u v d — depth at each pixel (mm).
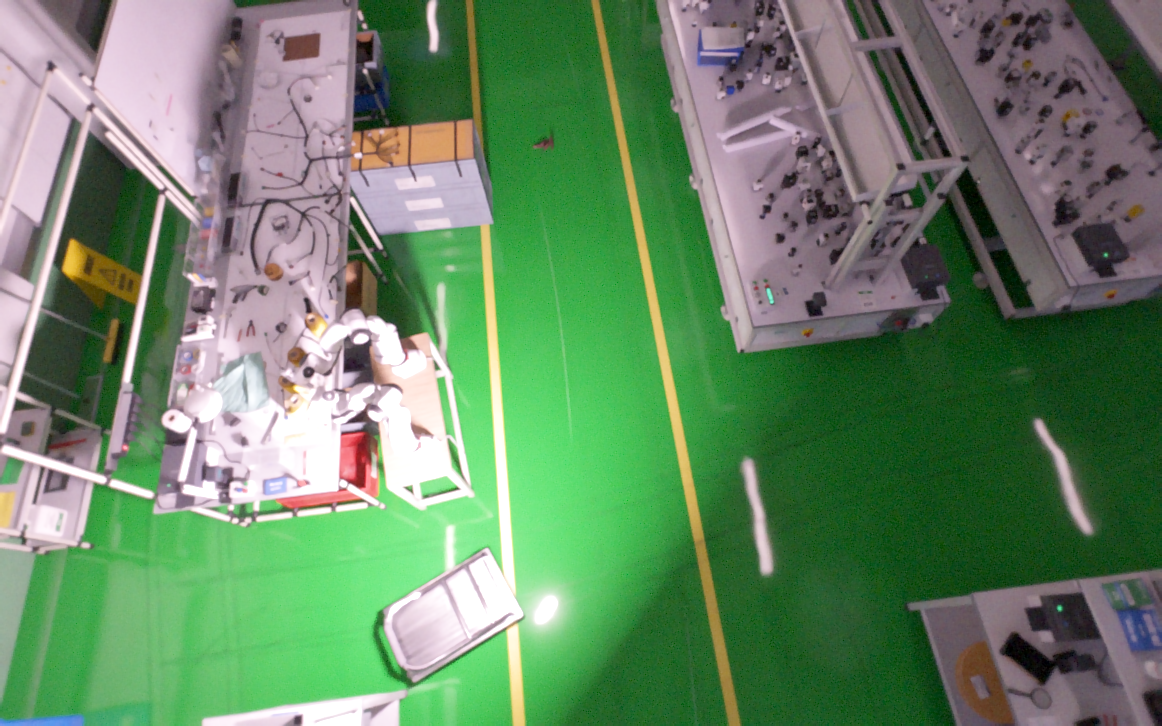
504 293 5189
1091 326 4835
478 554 4074
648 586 4202
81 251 4919
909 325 4245
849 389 4712
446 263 5336
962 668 3643
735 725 3850
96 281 4983
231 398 3898
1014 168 4382
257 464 3717
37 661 4178
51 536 4291
